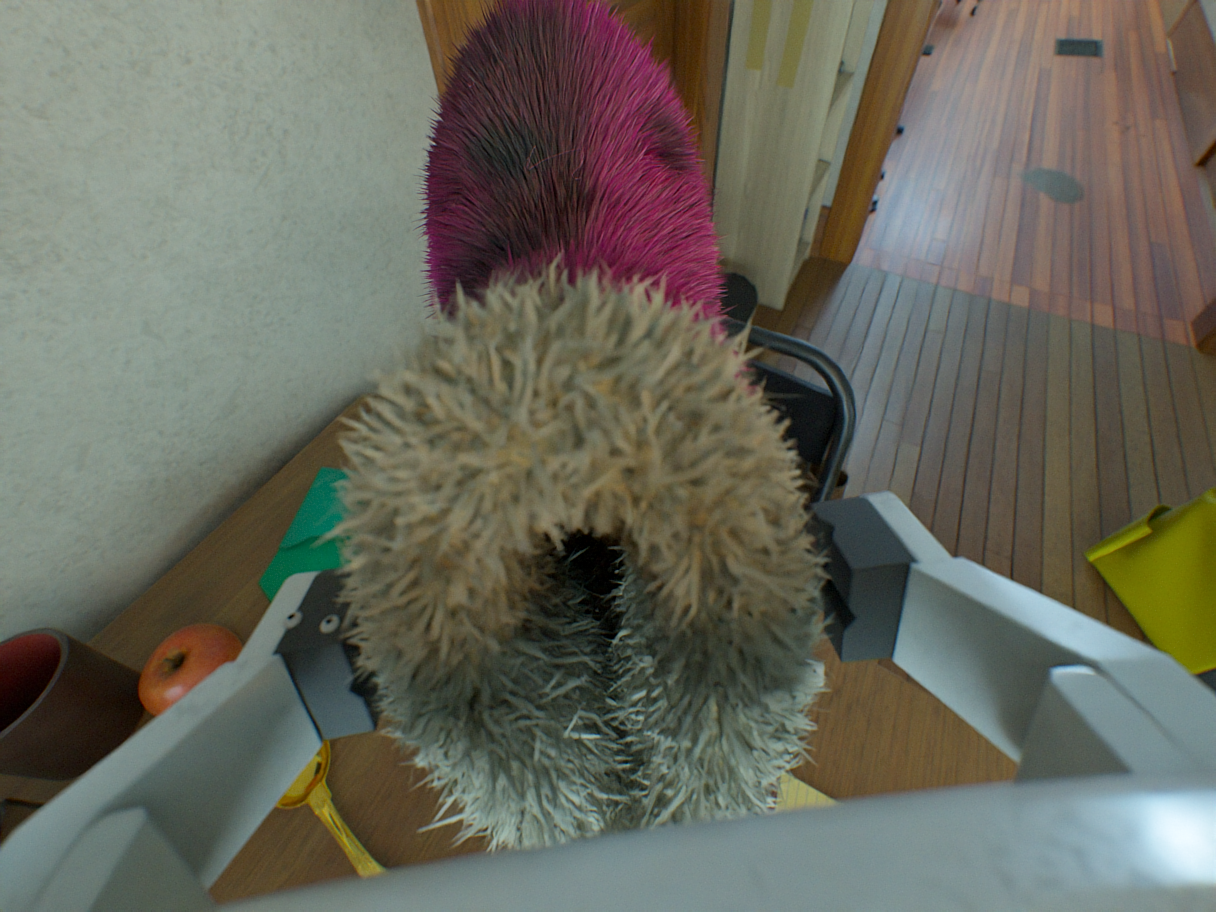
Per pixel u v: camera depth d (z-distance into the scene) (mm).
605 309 58
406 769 411
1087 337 1715
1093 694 56
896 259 2039
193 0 445
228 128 491
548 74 118
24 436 441
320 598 81
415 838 384
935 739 406
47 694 378
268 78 507
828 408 642
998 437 1485
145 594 517
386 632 65
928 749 402
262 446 621
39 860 54
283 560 529
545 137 114
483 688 67
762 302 1905
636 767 94
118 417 489
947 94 2994
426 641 64
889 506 85
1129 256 1966
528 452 57
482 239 109
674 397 58
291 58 519
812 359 615
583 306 63
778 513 63
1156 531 1103
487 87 119
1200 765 50
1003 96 2923
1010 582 70
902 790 387
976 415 1538
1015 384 1605
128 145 437
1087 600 1196
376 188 646
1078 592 1208
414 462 57
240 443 597
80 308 443
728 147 1624
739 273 1882
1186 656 1047
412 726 75
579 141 111
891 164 2521
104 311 456
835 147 1774
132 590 549
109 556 521
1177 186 2236
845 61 1613
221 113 483
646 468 56
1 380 420
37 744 383
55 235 418
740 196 1701
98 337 459
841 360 1708
